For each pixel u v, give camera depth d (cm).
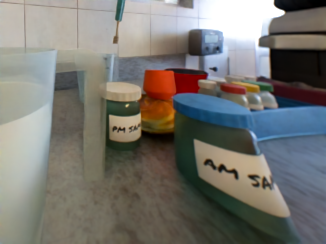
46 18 62.9
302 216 24.3
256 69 132.6
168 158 27.2
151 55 87.3
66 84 64.9
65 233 17.8
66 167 25.3
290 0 58.0
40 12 61.9
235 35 122.6
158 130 32.7
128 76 78.4
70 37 67.3
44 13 62.6
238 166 20.9
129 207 19.9
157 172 24.5
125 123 28.4
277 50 58.5
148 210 19.9
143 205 20.2
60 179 23.2
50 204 20.1
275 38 55.9
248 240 20.3
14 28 58.1
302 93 53.8
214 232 19.8
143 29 84.5
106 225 18.4
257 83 39.7
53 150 29.2
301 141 38.0
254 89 37.2
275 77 59.4
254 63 132.0
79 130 35.6
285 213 21.3
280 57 58.1
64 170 24.8
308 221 24.0
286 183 27.5
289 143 36.5
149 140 31.9
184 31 98.7
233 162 20.9
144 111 34.3
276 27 58.7
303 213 24.6
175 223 19.4
